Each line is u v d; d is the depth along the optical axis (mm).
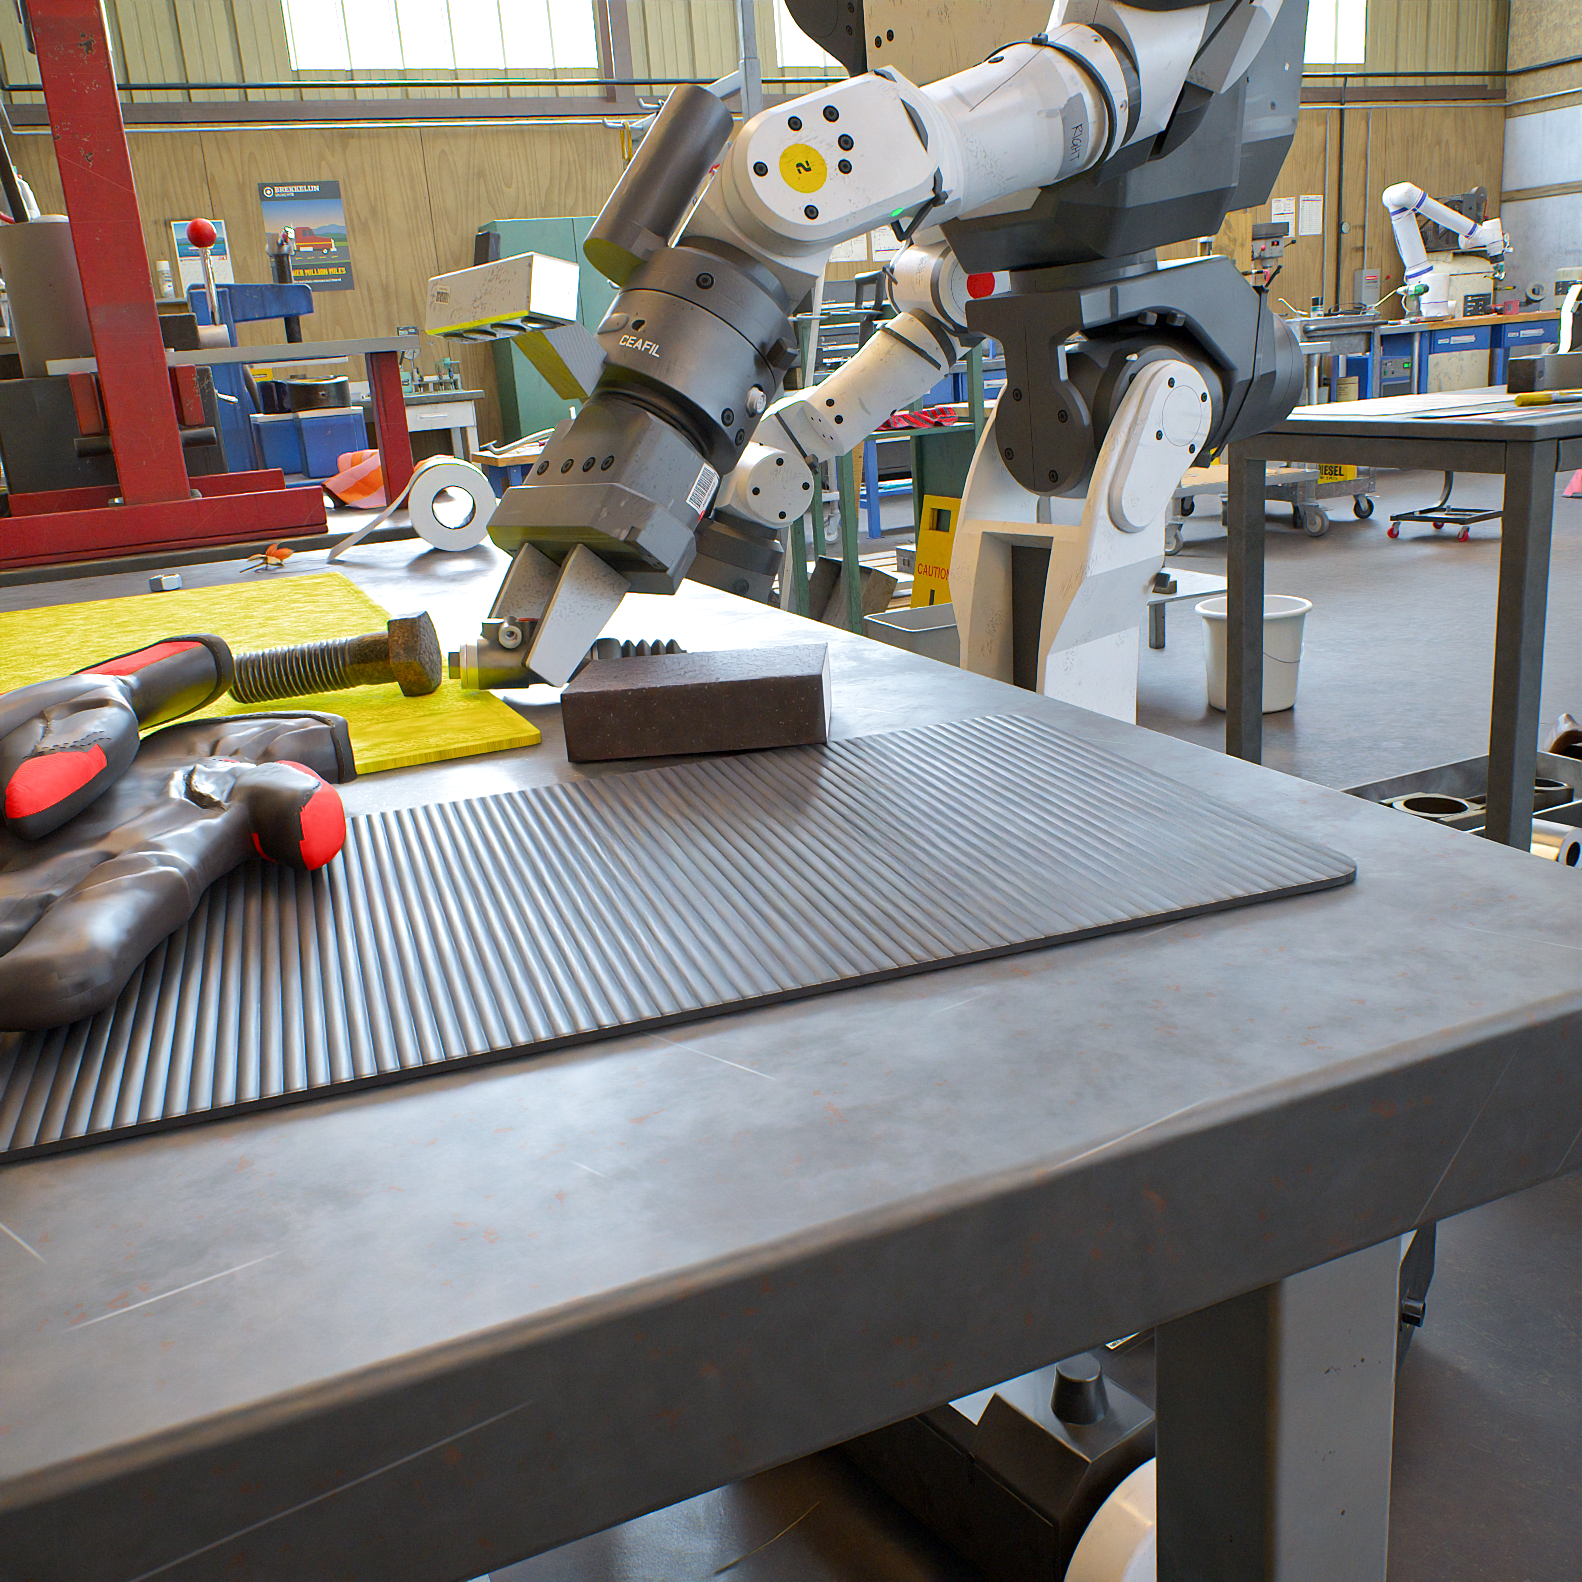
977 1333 279
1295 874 399
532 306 622
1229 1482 432
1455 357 11519
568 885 434
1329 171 11422
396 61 8914
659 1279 252
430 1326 244
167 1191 291
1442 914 374
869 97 708
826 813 481
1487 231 9452
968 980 357
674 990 357
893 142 710
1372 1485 430
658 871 439
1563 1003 325
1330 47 11409
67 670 825
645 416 674
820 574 4473
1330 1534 428
